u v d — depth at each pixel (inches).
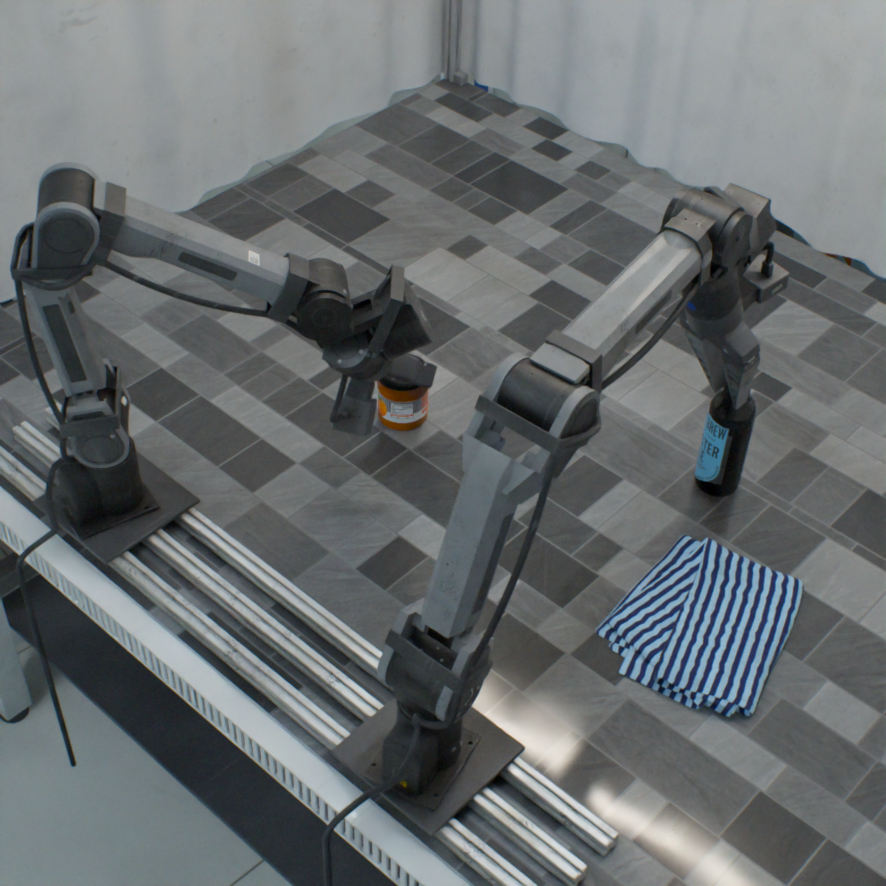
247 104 84.47
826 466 69.37
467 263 80.72
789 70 78.51
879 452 70.20
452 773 54.58
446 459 69.00
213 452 68.91
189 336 75.31
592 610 62.31
